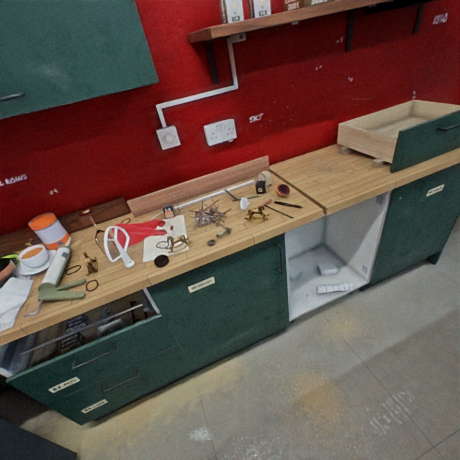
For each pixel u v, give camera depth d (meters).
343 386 1.353
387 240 1.436
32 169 1.069
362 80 1.426
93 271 0.974
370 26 1.283
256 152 1.417
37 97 0.719
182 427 1.326
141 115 1.113
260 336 1.470
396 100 1.588
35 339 1.156
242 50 1.126
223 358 1.568
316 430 1.226
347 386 1.350
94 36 0.696
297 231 1.800
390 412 1.237
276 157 1.482
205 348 1.327
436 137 1.184
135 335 1.082
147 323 1.071
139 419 1.387
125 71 0.761
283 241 1.116
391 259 1.571
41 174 1.090
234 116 1.266
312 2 0.939
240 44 1.111
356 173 1.257
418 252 1.658
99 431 1.374
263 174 1.268
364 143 1.319
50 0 0.633
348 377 1.383
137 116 1.109
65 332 1.320
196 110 1.186
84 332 1.301
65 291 0.896
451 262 1.855
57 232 1.116
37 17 0.640
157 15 0.960
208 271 1.043
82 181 1.164
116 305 1.408
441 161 1.216
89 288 0.923
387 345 1.479
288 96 1.315
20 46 0.656
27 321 0.847
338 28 1.230
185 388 1.473
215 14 1.023
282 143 1.448
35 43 0.663
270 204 1.162
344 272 1.739
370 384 1.341
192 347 1.280
